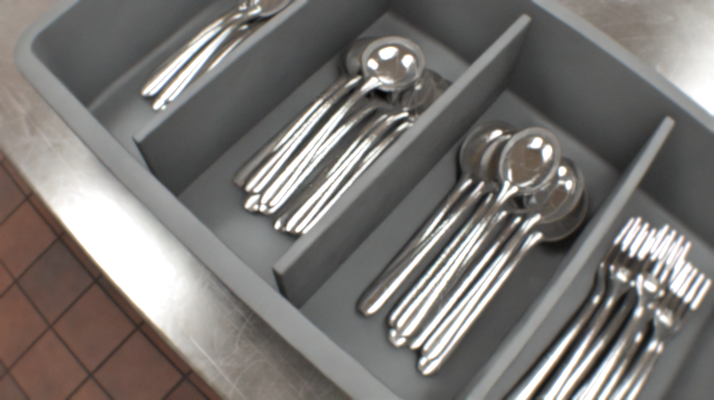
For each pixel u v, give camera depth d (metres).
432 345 0.394
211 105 0.409
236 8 0.512
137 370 1.262
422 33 0.520
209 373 0.399
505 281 0.411
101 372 1.255
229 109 0.431
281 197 0.421
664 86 0.391
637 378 0.378
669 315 0.407
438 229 0.422
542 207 0.444
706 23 0.556
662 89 0.390
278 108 0.486
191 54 0.489
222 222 0.442
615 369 0.388
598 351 0.392
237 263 0.330
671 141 0.408
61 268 1.357
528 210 0.431
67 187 0.457
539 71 0.459
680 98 0.387
